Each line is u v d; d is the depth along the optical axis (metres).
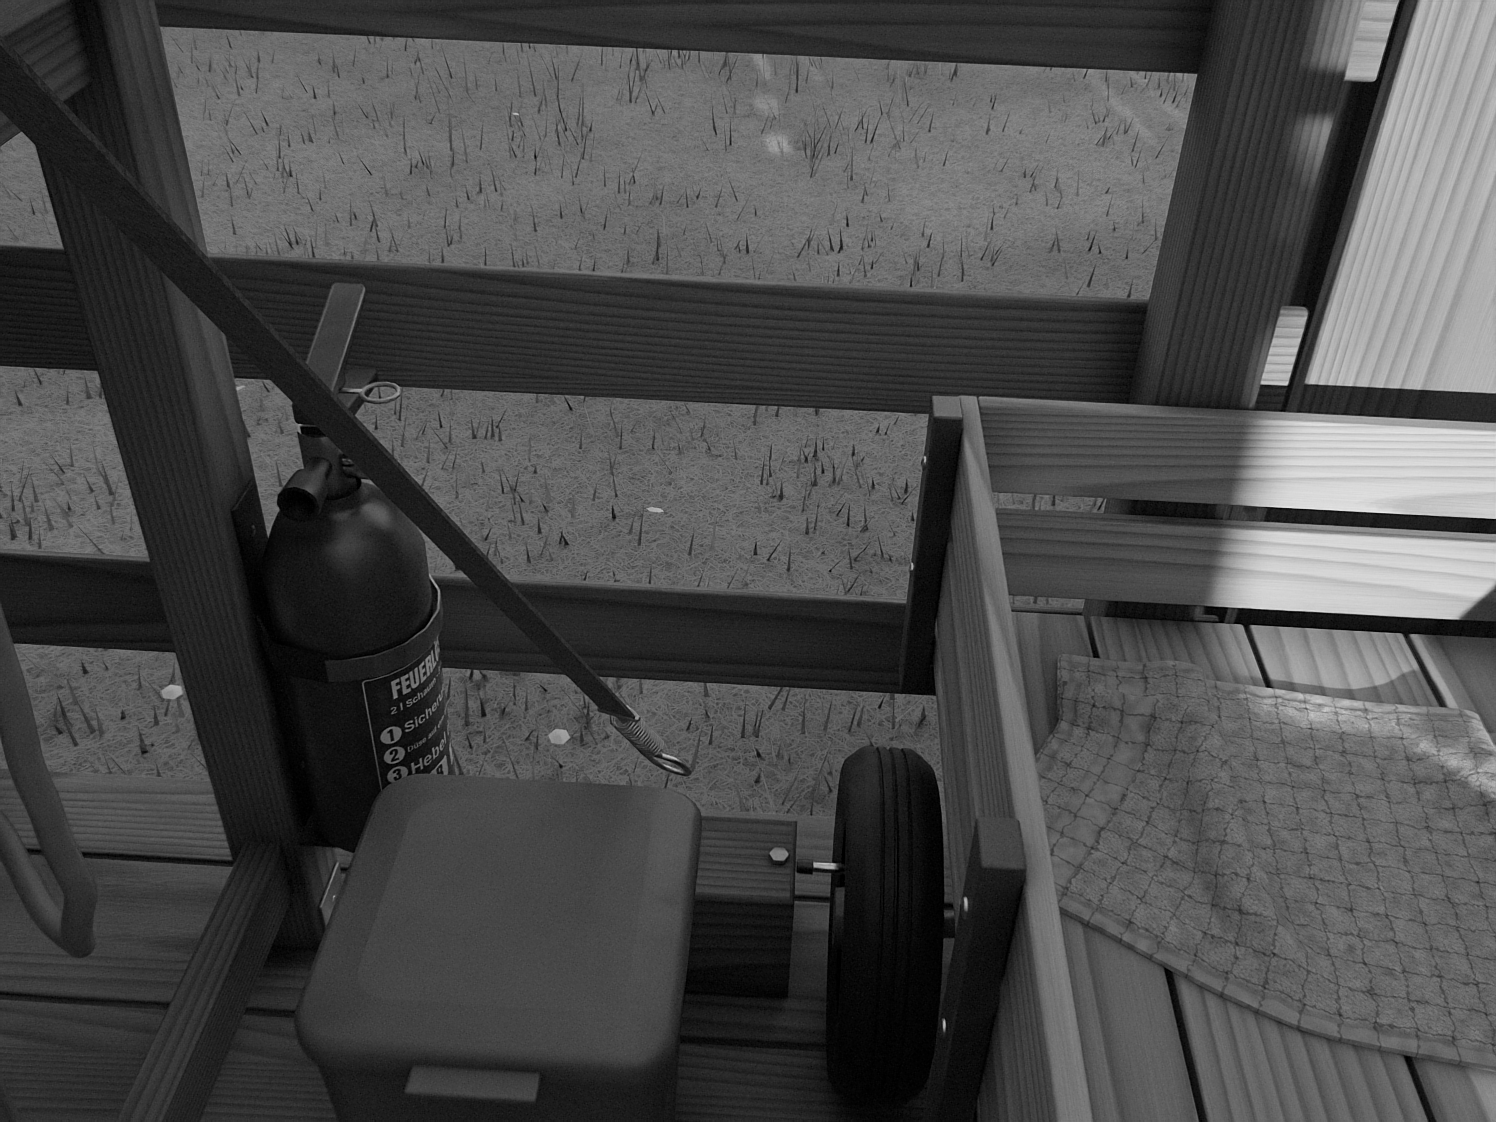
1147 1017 0.769
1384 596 1.020
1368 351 1.011
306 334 1.039
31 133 0.386
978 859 0.607
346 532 0.917
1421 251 0.965
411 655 0.968
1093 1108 0.723
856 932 0.931
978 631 0.788
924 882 0.937
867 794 0.981
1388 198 0.945
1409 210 0.949
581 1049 0.738
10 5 0.571
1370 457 0.953
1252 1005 0.772
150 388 0.859
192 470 0.894
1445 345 1.006
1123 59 0.893
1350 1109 0.727
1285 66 0.823
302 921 1.151
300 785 1.080
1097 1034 0.759
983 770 0.741
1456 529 1.096
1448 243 0.961
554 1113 0.771
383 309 1.024
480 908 0.809
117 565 1.177
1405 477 0.961
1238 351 0.932
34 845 1.258
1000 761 0.686
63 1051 1.089
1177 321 0.922
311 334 1.039
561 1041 0.741
